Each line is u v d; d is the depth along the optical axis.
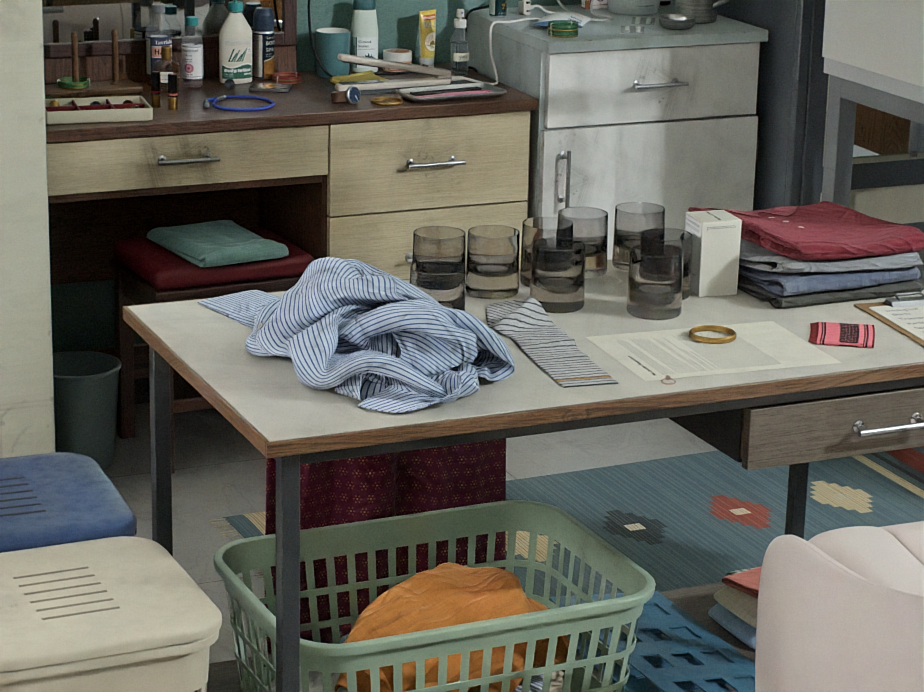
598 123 5.121
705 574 4.444
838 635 2.952
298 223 5.074
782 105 5.257
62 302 5.208
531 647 3.301
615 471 4.972
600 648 3.533
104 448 4.911
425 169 4.983
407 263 5.027
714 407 3.194
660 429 5.250
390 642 3.180
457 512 3.649
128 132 4.678
